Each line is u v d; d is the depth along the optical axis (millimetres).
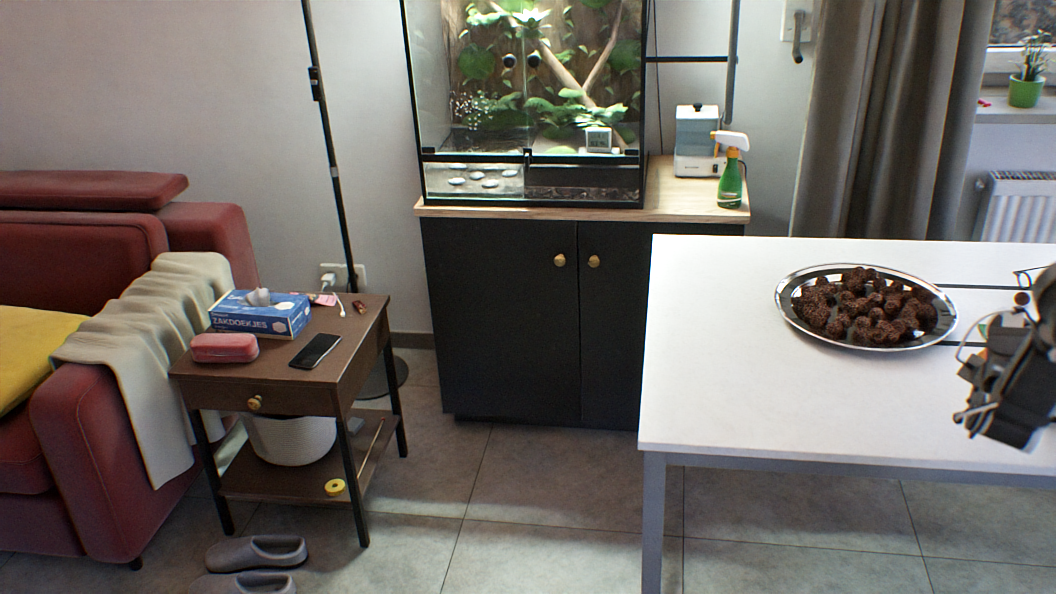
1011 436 1154
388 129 2762
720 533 2311
